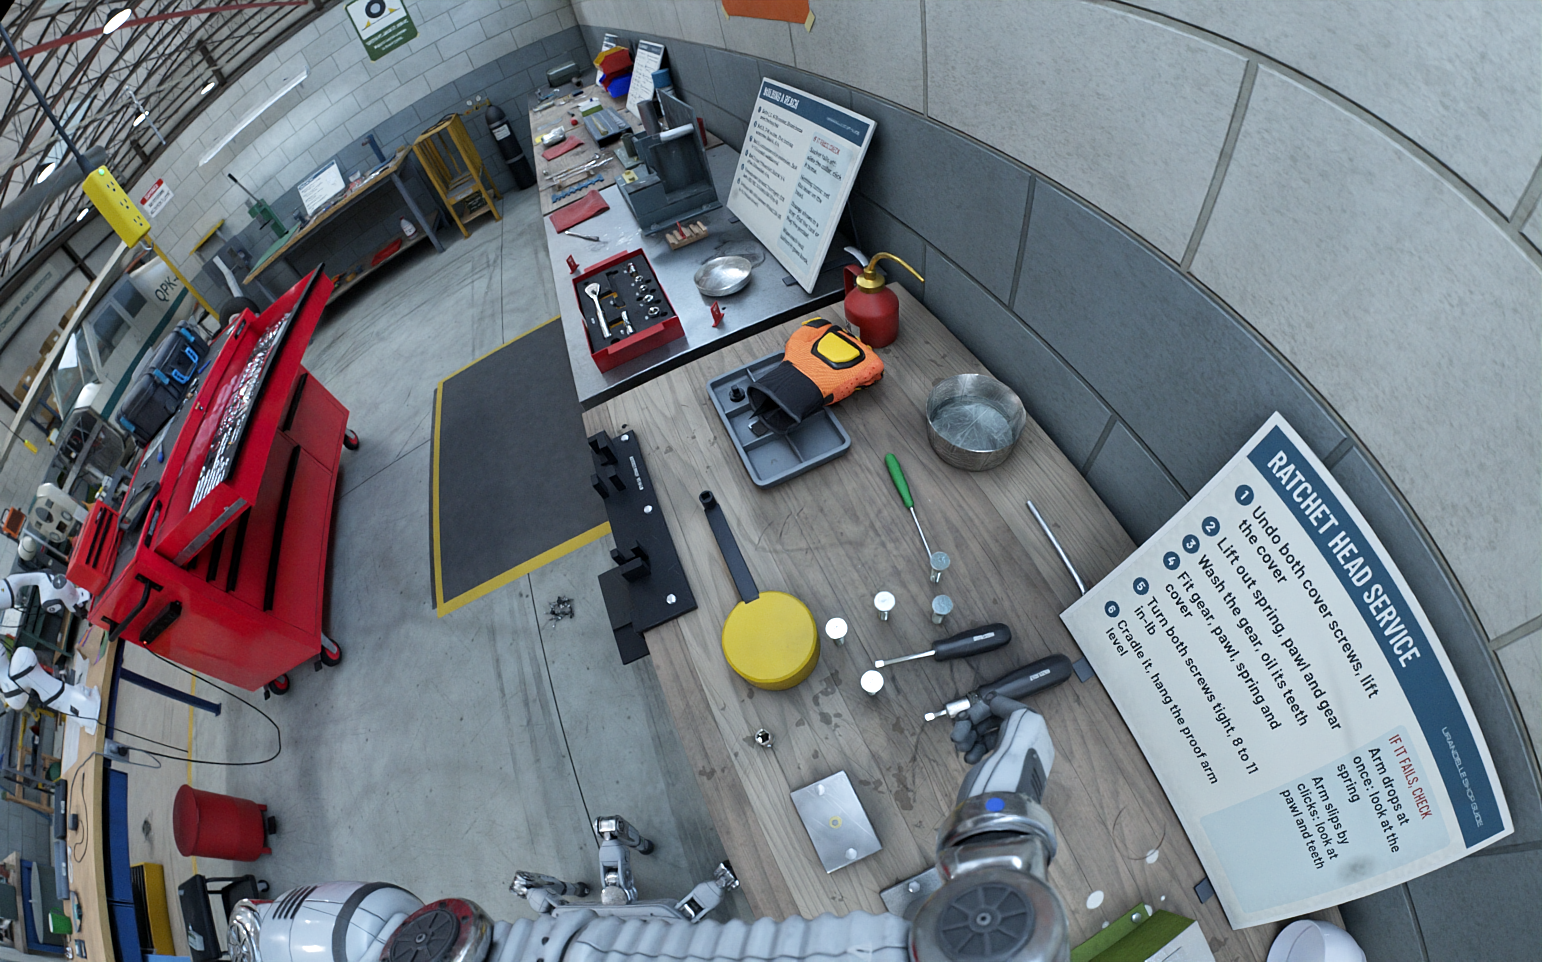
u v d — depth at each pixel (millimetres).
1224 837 340
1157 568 416
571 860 1245
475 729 1482
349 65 2229
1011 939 146
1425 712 183
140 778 1483
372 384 2652
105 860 481
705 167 1027
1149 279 381
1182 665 396
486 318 2686
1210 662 369
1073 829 421
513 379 2303
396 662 1649
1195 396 391
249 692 1684
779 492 672
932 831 450
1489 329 104
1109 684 471
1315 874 245
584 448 1982
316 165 2700
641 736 1412
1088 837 414
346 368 2875
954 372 728
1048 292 528
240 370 1470
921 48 462
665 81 1393
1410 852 165
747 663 517
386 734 1506
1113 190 363
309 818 1352
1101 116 322
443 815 1340
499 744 1447
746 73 936
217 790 1429
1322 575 273
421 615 1735
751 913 1127
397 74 2525
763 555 632
